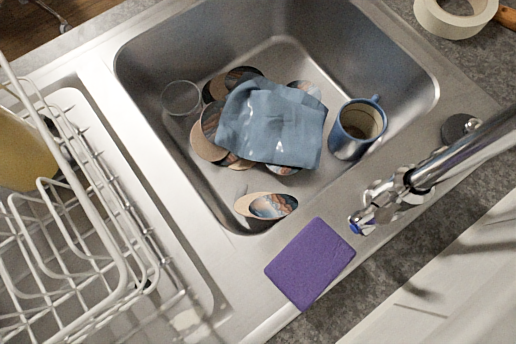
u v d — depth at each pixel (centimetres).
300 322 33.8
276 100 53.6
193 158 57.4
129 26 46.2
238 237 36.5
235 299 34.4
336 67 59.1
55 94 43.6
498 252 27.4
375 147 57.2
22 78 35.4
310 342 33.2
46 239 37.4
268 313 33.9
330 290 34.7
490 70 43.3
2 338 34.1
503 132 17.9
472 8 46.7
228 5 51.5
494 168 38.9
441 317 24.2
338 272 31.7
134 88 49.8
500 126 17.9
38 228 37.6
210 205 39.7
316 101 58.0
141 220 37.9
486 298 16.8
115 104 42.2
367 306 34.2
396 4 47.1
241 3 52.8
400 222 36.6
